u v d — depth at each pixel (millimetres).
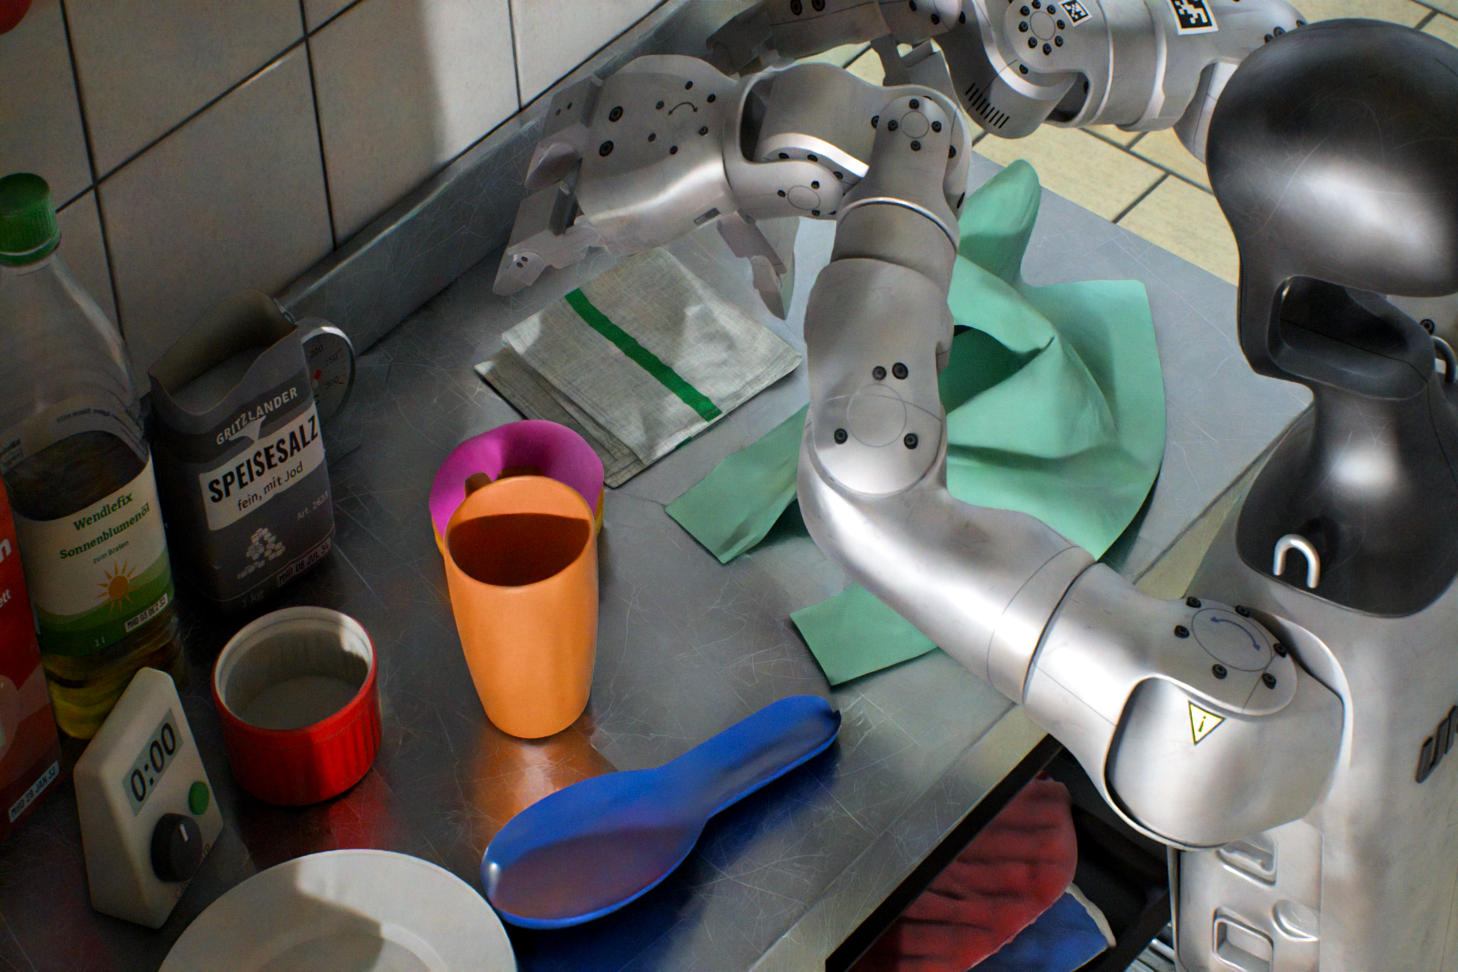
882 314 1575
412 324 2109
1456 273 1443
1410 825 1562
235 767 1829
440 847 1795
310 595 1941
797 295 2101
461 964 1721
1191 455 1970
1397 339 1550
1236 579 1548
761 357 2051
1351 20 1493
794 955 1748
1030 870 2216
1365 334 1556
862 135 1629
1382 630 1520
